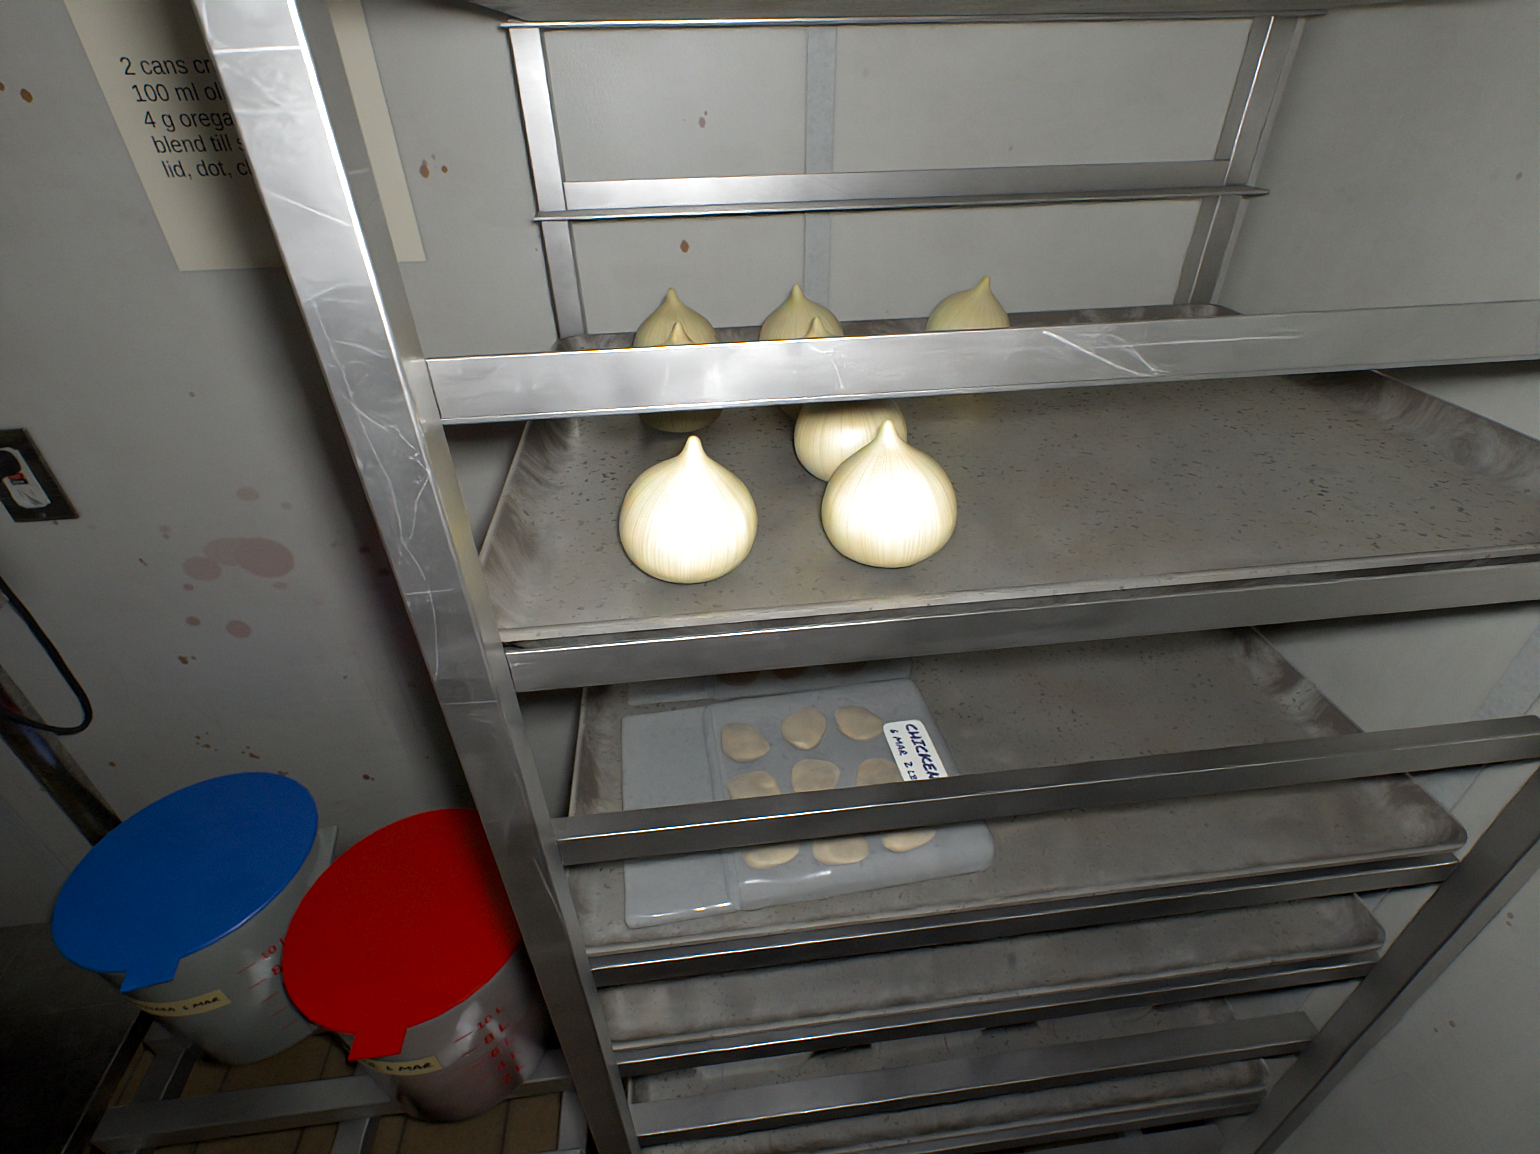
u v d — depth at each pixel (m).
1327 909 0.666
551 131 0.625
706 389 0.276
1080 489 0.494
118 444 0.849
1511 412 0.594
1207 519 0.459
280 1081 1.242
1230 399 0.617
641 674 0.349
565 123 0.728
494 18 0.677
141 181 0.713
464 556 0.286
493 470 0.918
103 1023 1.082
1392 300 0.685
